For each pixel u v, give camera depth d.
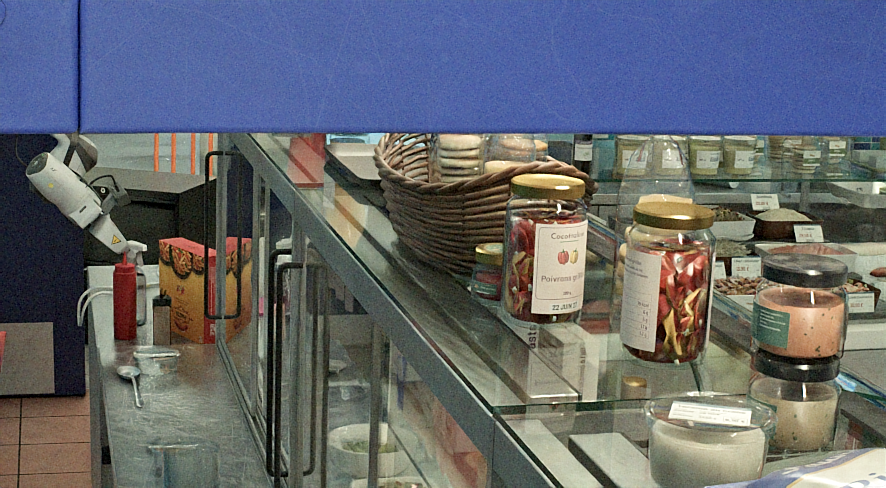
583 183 1.497
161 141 12.355
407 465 2.778
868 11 0.381
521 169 1.593
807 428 1.155
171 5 0.336
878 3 0.381
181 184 6.490
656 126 0.373
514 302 1.507
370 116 0.354
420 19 0.352
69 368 5.832
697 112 0.375
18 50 0.330
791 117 0.382
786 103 0.380
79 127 0.339
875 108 0.387
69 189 3.482
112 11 0.333
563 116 0.366
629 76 0.368
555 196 1.471
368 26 0.349
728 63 0.374
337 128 0.353
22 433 5.428
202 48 0.340
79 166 3.565
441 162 1.765
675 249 1.372
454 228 1.784
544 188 1.469
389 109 0.355
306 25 0.345
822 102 0.383
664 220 1.352
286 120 0.349
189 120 0.343
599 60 0.365
